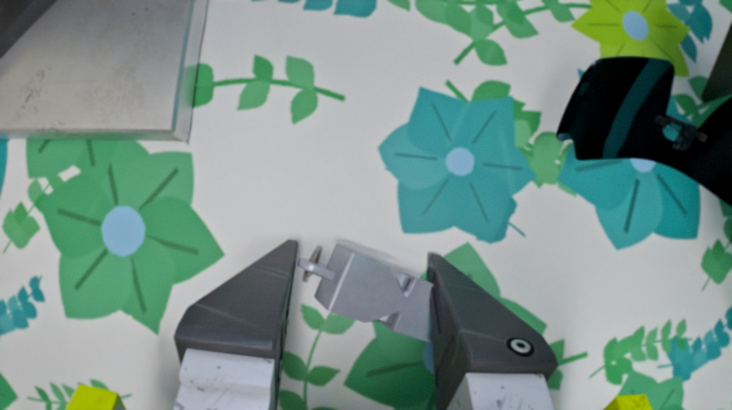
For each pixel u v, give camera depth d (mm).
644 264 172
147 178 171
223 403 98
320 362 167
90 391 102
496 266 171
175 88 156
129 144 172
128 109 156
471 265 171
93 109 155
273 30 176
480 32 178
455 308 130
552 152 175
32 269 166
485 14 179
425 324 157
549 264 172
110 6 159
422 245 171
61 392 163
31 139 171
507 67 177
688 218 174
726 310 172
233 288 125
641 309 171
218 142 172
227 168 172
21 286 166
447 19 178
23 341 164
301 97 174
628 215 174
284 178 172
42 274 166
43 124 154
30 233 168
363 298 146
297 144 173
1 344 163
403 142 174
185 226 170
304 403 165
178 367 165
